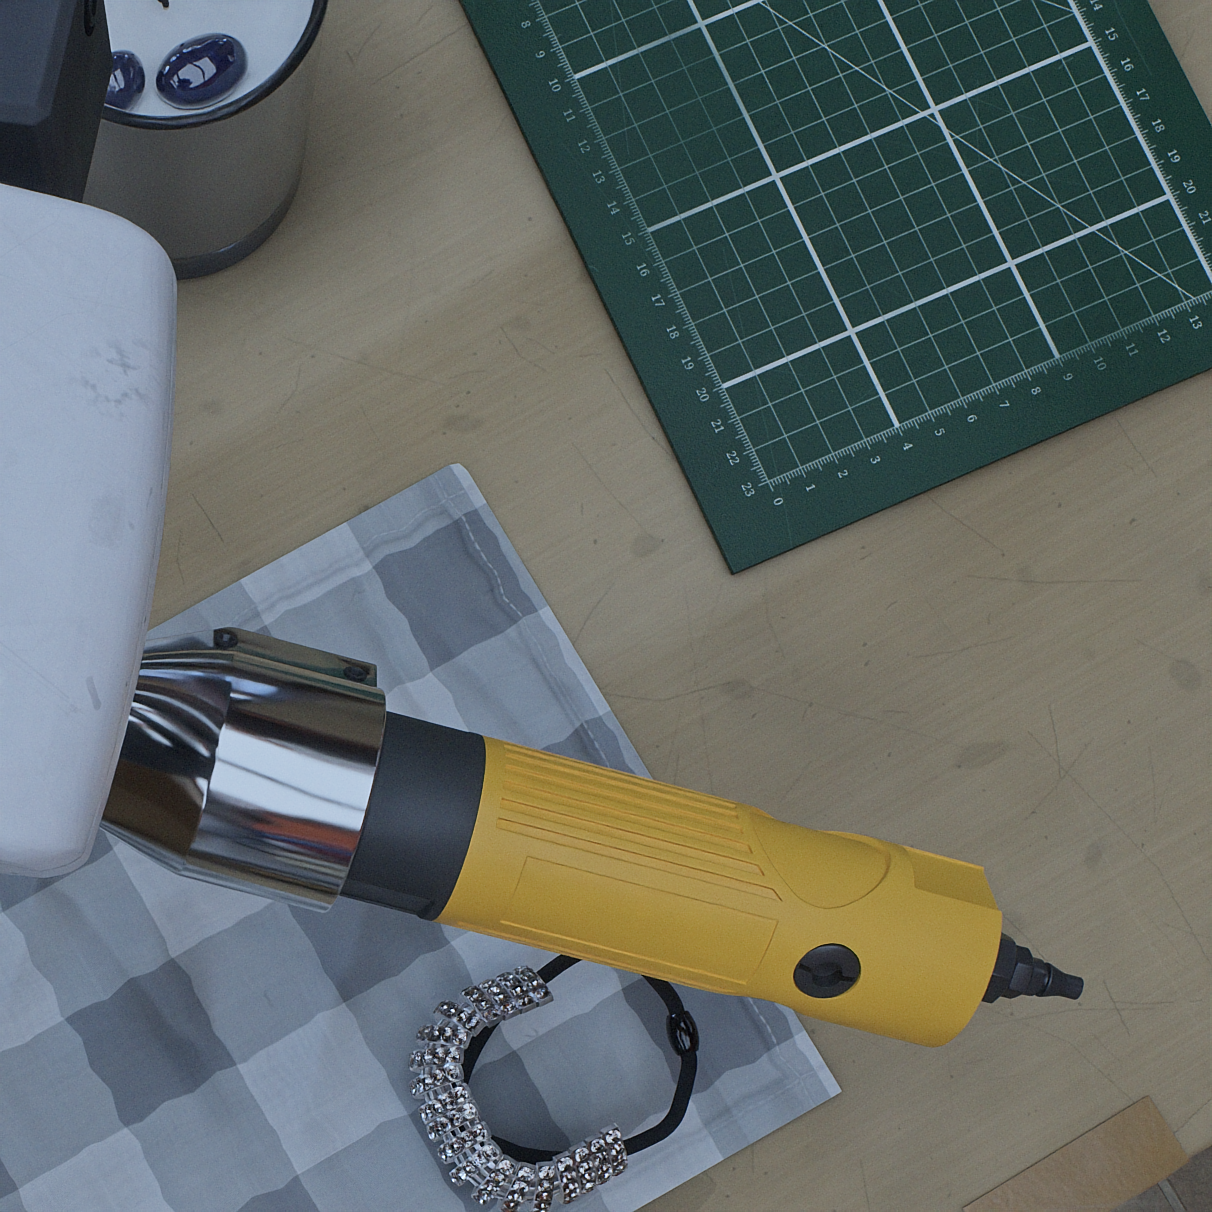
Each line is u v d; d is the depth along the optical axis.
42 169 0.271
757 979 0.470
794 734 0.629
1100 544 0.635
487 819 0.456
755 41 0.650
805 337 0.640
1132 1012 0.620
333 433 0.640
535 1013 0.619
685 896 0.460
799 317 0.640
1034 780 0.628
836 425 0.636
